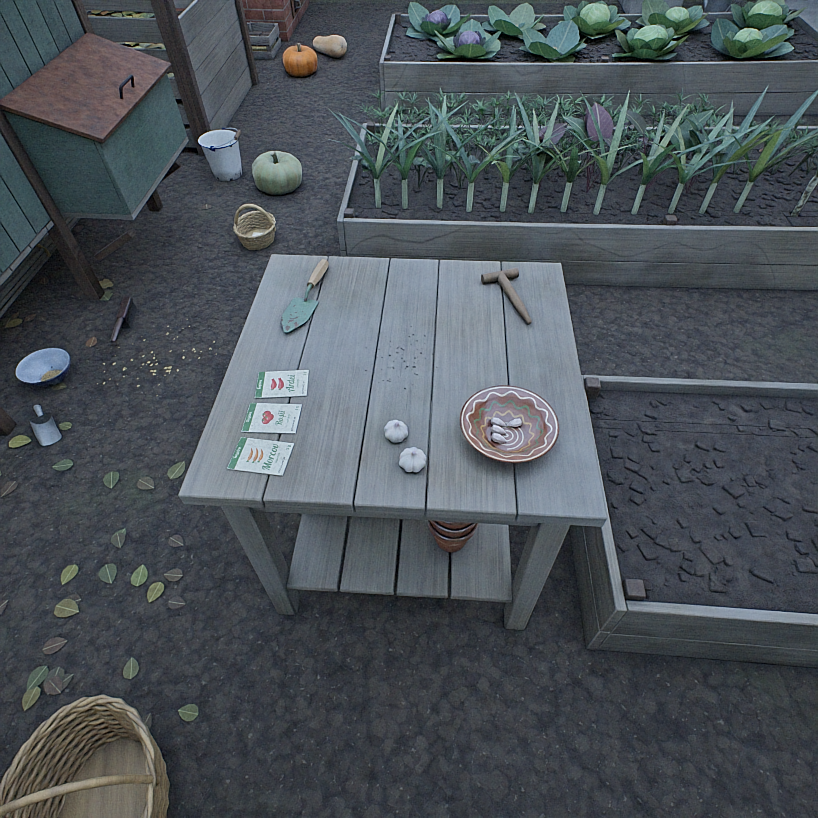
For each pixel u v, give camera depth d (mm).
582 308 2557
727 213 2554
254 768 1420
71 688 1547
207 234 2979
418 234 2513
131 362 2361
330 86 4247
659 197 2649
